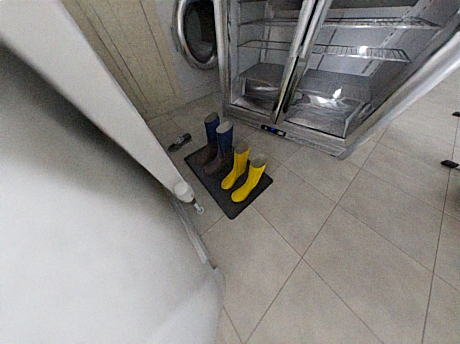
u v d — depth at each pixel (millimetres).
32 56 116
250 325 352
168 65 864
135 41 704
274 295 386
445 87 1159
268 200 570
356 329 340
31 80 172
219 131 565
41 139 127
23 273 65
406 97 420
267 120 790
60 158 134
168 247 232
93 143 219
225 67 707
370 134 538
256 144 797
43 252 77
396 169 643
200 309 164
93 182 157
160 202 360
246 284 403
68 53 127
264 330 345
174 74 920
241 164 540
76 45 127
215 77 1176
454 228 474
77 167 148
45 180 105
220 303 256
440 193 558
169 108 1048
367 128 535
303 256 441
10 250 66
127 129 204
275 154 739
